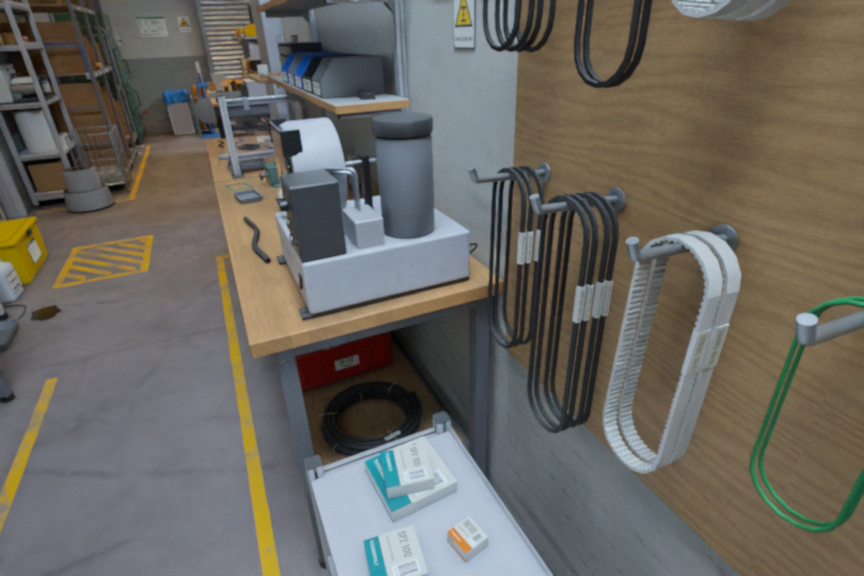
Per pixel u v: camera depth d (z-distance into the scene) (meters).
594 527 1.216
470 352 1.497
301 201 1.071
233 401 2.297
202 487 1.863
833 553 0.658
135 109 8.013
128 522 1.738
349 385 1.999
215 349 2.685
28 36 5.194
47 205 5.179
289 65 2.355
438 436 1.354
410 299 1.271
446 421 1.350
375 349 2.045
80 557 1.625
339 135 2.695
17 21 6.034
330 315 1.212
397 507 1.115
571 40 0.895
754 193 0.650
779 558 0.735
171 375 2.490
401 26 1.591
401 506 1.117
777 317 0.658
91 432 2.145
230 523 1.721
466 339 1.695
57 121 5.555
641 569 1.080
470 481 1.216
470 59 1.269
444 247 1.270
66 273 3.632
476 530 1.062
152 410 2.259
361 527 1.113
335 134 1.225
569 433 1.226
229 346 2.705
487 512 1.137
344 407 1.866
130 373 2.516
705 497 0.841
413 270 1.259
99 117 5.700
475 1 1.189
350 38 2.143
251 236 1.708
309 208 1.085
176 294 3.279
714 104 0.673
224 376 2.469
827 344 0.608
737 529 0.794
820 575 0.682
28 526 1.736
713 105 0.675
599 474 1.147
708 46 0.663
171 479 1.901
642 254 0.634
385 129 1.121
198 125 8.598
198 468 1.946
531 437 1.416
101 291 3.353
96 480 1.909
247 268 1.474
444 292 1.299
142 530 1.708
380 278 1.228
